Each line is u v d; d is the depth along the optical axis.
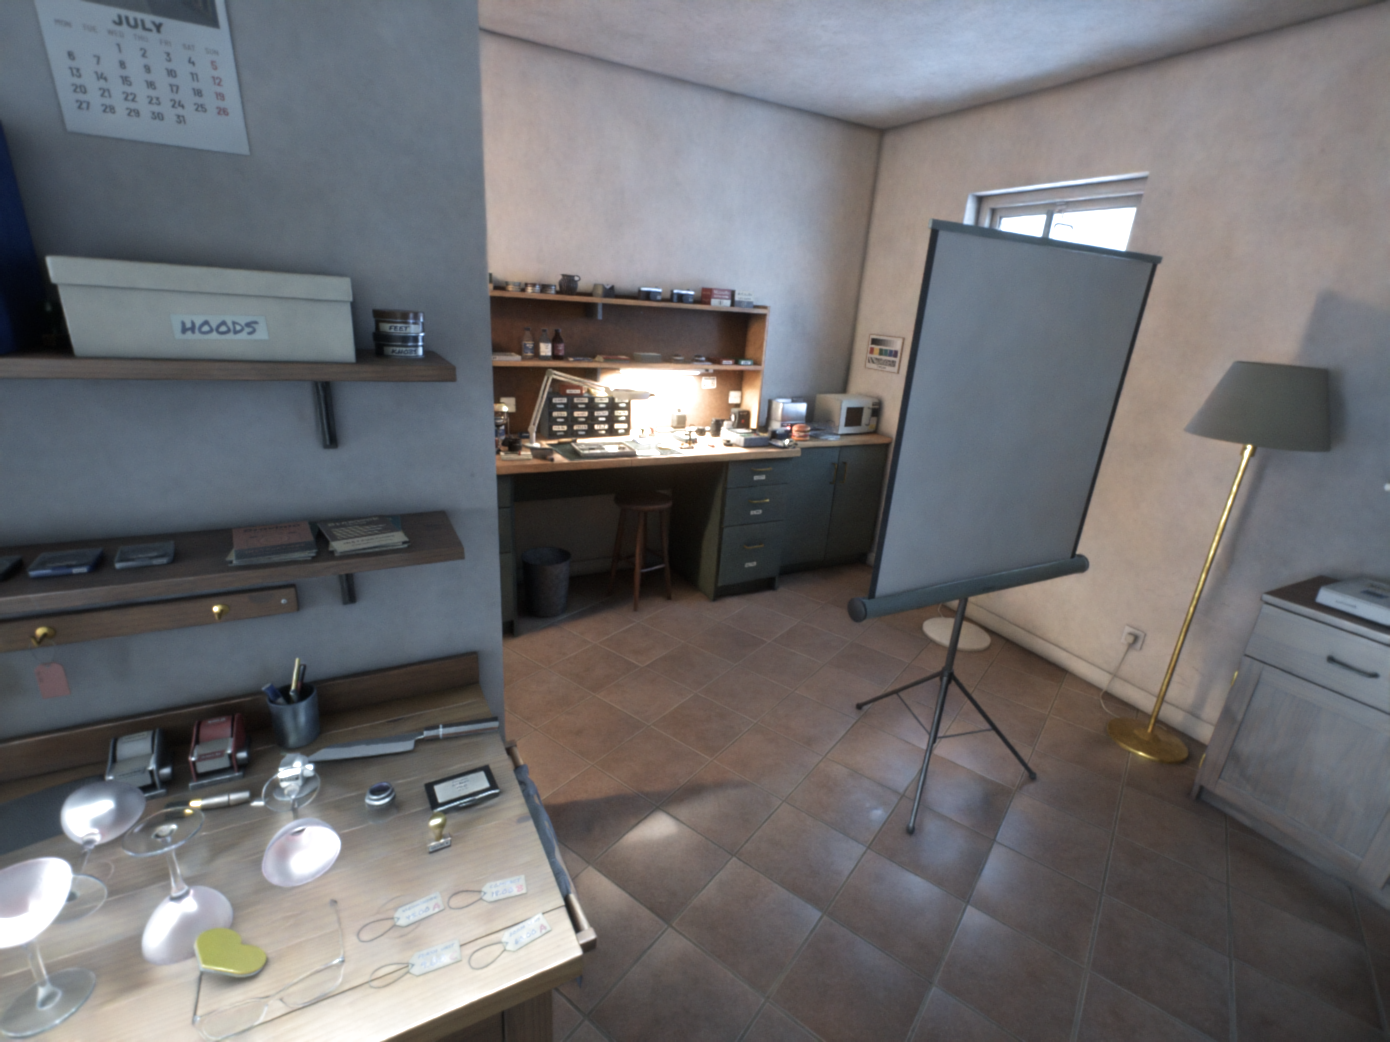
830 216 3.903
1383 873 1.939
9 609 0.845
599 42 2.842
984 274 1.727
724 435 3.603
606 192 3.251
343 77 0.994
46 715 1.075
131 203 0.929
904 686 2.514
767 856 1.999
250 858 0.954
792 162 3.675
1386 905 1.987
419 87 1.042
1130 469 2.861
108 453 1.005
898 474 1.816
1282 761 2.127
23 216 0.864
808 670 3.034
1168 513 2.748
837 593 3.877
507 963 0.832
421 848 0.989
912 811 2.148
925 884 1.944
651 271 3.489
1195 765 2.573
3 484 0.960
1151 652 2.864
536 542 3.674
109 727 1.104
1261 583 2.495
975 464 1.960
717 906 1.823
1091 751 2.608
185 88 0.917
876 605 1.911
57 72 0.857
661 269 3.511
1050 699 2.947
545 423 3.358
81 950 0.815
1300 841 2.103
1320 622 2.006
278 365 0.880
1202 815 2.310
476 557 1.334
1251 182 2.402
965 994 1.639
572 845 1.987
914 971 1.688
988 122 3.287
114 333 0.808
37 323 0.867
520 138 2.998
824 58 2.834
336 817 1.035
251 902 0.888
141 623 1.079
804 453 3.777
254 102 0.956
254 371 0.869
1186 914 1.914
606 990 1.585
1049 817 2.244
